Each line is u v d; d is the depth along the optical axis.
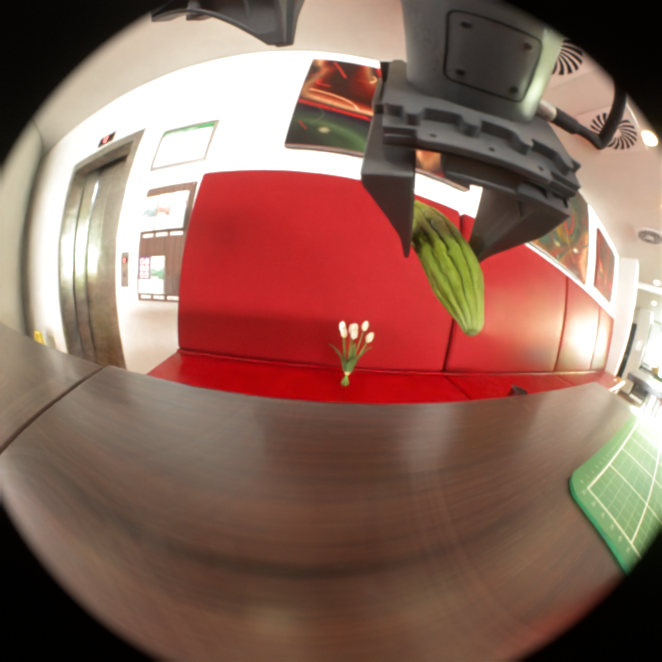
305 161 0.820
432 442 0.091
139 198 0.716
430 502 0.058
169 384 0.100
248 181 0.738
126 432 0.057
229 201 0.744
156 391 0.090
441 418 0.112
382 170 0.064
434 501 0.058
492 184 0.051
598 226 1.055
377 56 0.514
